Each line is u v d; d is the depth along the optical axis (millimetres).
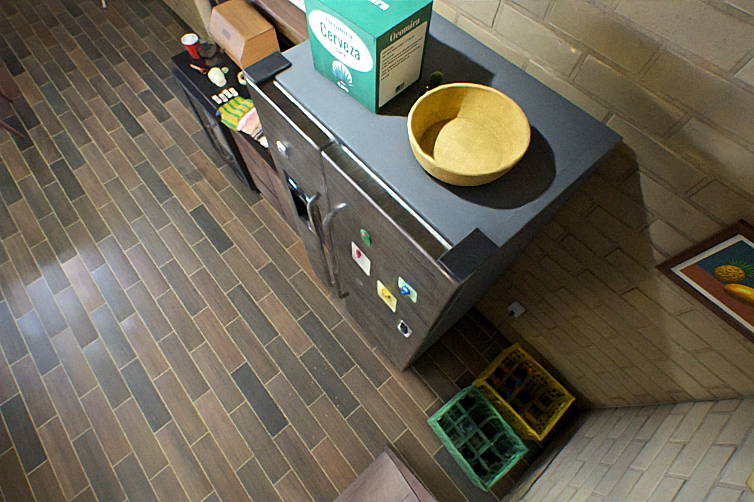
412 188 970
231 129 2302
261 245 2860
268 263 2795
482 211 940
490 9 1172
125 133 3346
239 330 2578
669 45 878
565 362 2126
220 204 3021
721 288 1126
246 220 2956
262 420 2333
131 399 2387
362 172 997
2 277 2750
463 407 2363
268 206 3012
